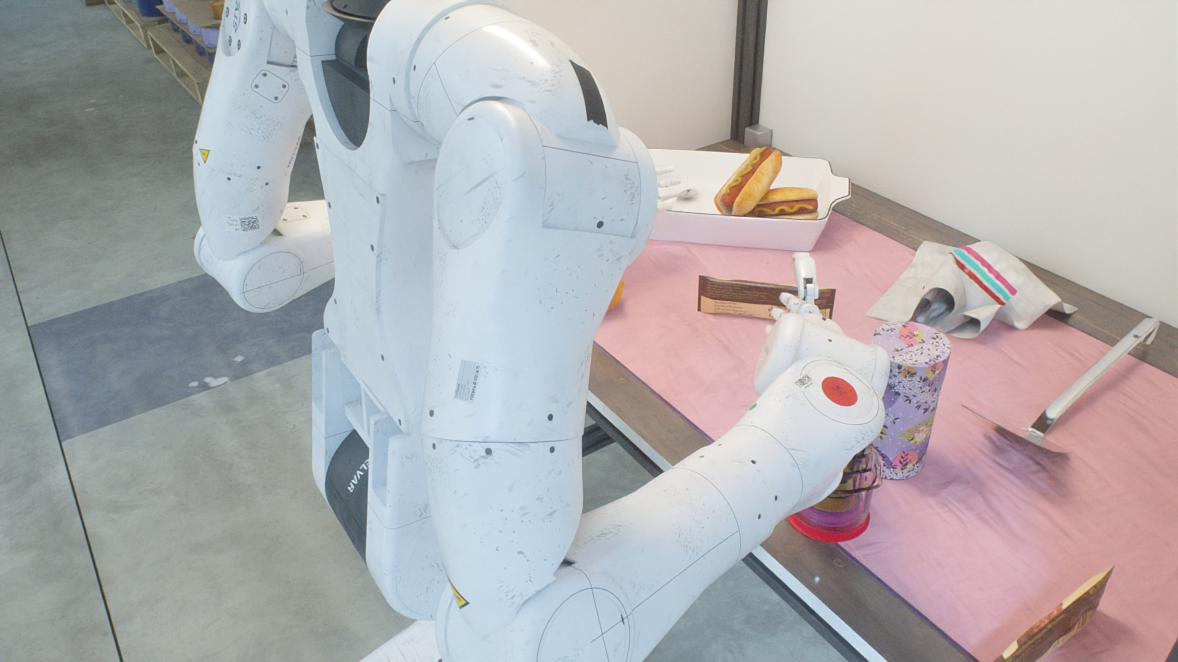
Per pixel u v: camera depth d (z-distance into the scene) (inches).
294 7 28.23
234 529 81.33
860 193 63.32
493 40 20.72
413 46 22.24
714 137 71.12
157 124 165.31
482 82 20.24
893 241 57.47
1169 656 22.49
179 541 80.36
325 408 34.23
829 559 36.33
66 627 73.07
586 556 20.96
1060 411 42.38
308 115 34.77
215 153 34.05
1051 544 36.57
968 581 35.17
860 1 58.83
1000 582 35.08
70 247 126.91
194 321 110.06
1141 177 47.55
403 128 24.29
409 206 26.51
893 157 60.87
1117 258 50.13
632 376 46.72
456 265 19.70
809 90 65.24
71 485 87.04
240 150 33.93
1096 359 46.60
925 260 54.87
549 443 19.27
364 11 25.08
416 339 29.53
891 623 33.72
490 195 19.28
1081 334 48.46
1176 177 46.08
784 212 57.33
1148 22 44.73
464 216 20.10
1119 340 47.96
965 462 40.64
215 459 89.19
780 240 56.34
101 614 74.02
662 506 23.22
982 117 54.20
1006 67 51.83
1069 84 49.09
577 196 19.52
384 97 23.96
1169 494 38.64
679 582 22.40
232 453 89.84
